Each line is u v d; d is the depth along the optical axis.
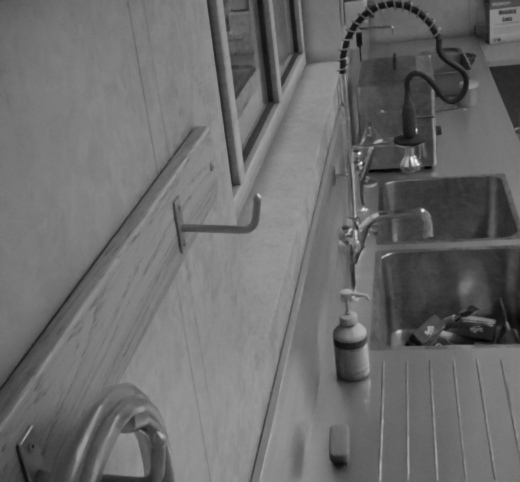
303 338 1.579
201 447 0.878
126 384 0.664
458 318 2.264
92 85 0.620
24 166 0.506
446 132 3.242
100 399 0.562
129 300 0.627
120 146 0.674
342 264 2.065
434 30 2.087
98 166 0.625
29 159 0.513
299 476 1.454
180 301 0.824
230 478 1.002
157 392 0.741
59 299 0.547
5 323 0.474
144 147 0.734
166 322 0.776
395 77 2.820
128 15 0.707
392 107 2.810
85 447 0.534
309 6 2.929
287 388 1.366
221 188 1.022
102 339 0.570
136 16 0.728
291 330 1.460
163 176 0.761
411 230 2.881
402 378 1.763
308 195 1.861
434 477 1.475
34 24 0.528
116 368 0.594
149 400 0.718
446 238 2.872
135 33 0.724
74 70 0.588
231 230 0.756
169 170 0.775
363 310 2.047
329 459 1.552
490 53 4.357
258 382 1.199
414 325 2.395
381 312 2.125
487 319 2.284
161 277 0.707
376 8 2.087
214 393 0.943
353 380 1.770
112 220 0.649
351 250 2.042
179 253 0.764
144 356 0.710
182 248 0.766
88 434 0.539
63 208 0.559
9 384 0.464
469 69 3.702
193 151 0.829
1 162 0.478
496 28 4.518
